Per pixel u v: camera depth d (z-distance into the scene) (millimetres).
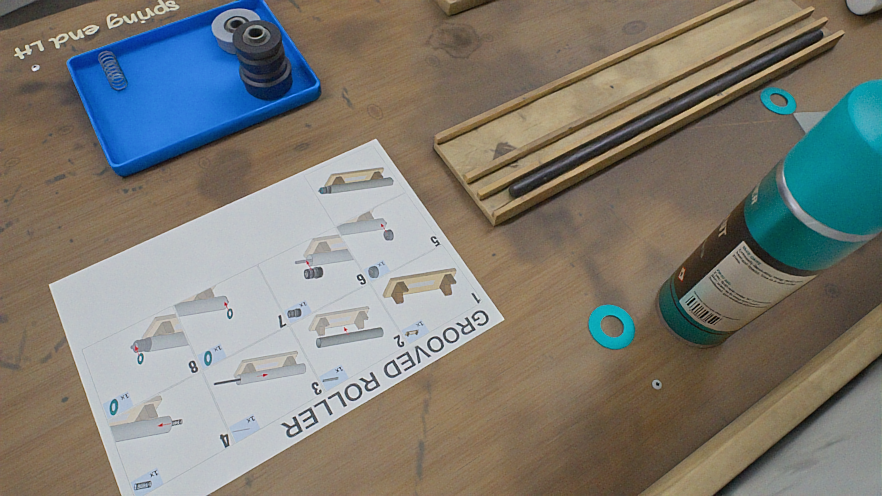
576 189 528
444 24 624
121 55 570
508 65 600
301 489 392
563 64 605
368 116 555
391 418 419
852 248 315
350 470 400
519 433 419
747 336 467
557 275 484
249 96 555
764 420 374
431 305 463
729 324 416
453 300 467
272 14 590
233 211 495
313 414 417
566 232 505
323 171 520
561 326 462
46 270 458
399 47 603
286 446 405
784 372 454
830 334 472
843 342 427
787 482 302
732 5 641
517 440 417
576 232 506
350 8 628
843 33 630
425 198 513
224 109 545
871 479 233
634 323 467
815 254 322
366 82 576
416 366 438
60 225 479
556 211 515
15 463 389
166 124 533
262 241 482
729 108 589
